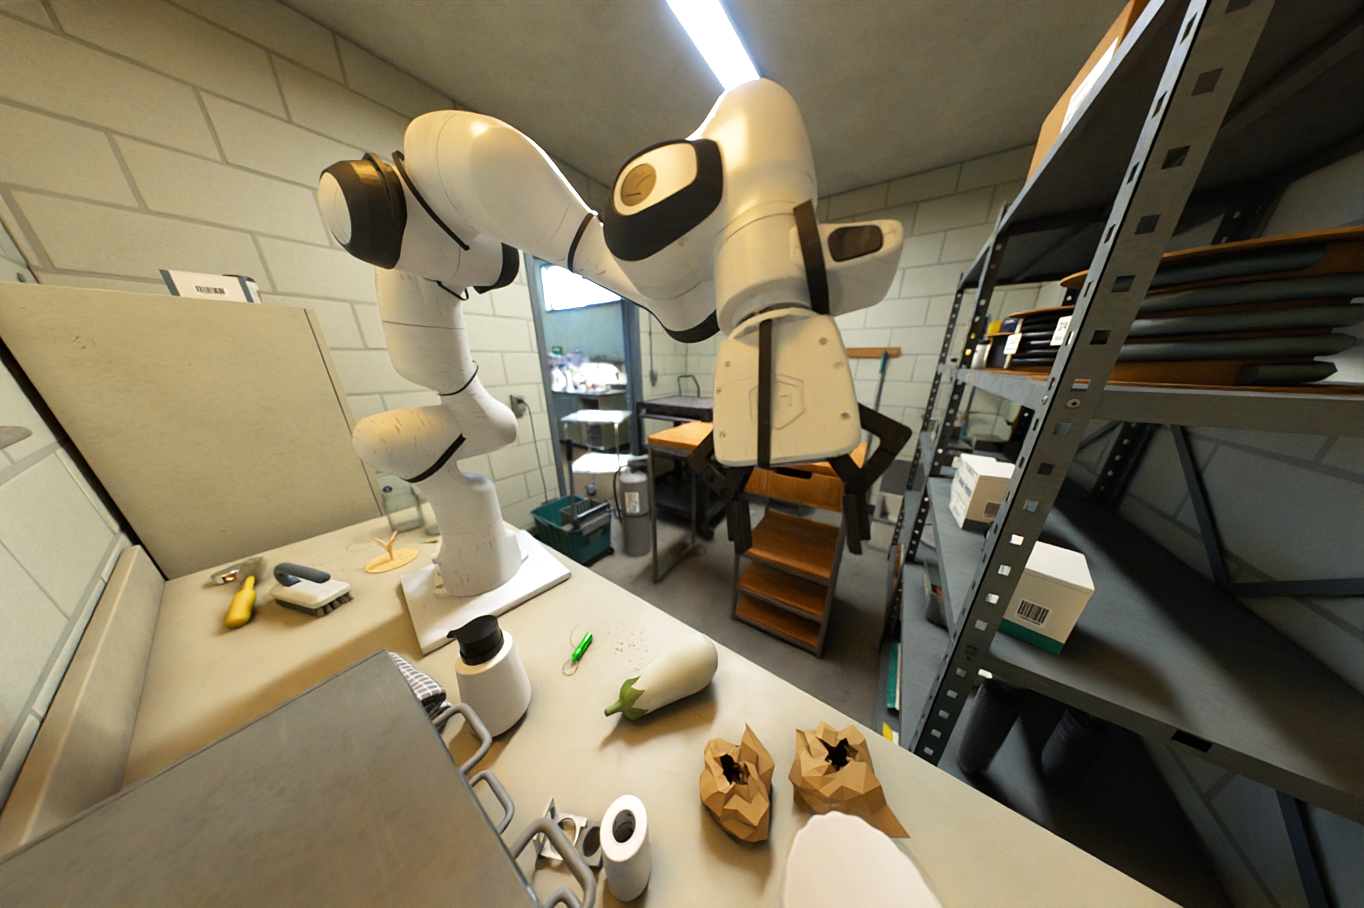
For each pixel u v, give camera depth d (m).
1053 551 0.513
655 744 0.410
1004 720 0.569
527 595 0.648
